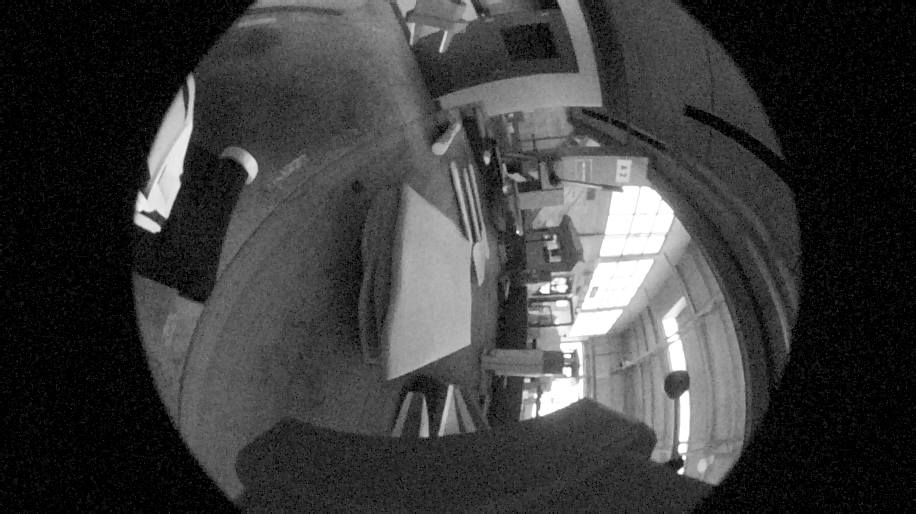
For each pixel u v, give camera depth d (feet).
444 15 0.435
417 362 0.419
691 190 2.843
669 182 3.889
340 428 0.282
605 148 5.512
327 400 0.283
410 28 3.722
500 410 1.592
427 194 0.805
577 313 38.772
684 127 2.110
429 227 0.528
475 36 4.078
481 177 1.823
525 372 1.239
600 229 21.519
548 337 27.799
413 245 0.451
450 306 0.626
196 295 0.462
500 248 2.377
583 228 22.157
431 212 0.542
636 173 5.072
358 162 0.435
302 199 0.290
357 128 3.258
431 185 0.842
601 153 5.247
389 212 0.433
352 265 0.427
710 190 1.858
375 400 0.418
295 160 2.040
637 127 4.386
